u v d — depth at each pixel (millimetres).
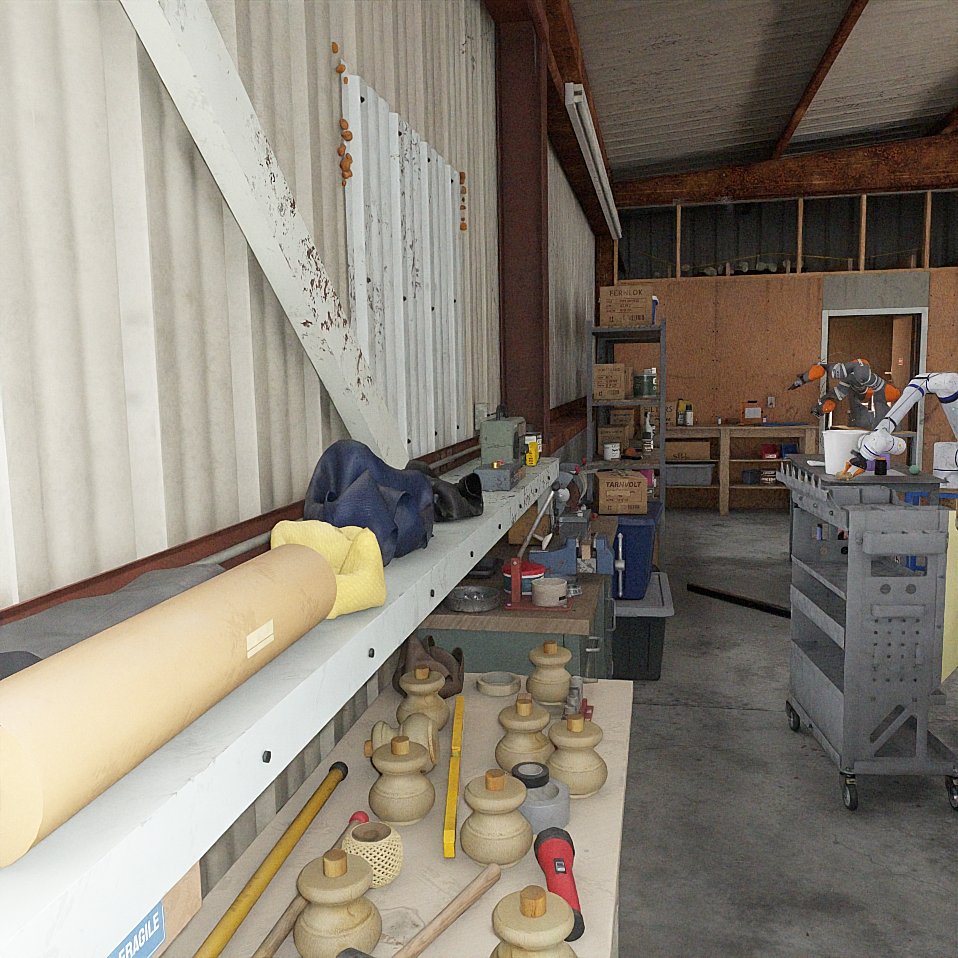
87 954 562
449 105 2942
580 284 7866
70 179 1059
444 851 1341
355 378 1791
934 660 3000
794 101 7864
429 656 2055
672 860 2743
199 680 742
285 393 1664
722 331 9365
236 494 1472
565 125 5265
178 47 1135
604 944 1146
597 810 1495
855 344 12217
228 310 1501
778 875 2651
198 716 767
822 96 7800
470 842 1321
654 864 2723
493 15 3623
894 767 3021
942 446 5682
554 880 1221
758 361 9331
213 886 1412
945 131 8729
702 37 6103
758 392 9370
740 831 2907
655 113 7795
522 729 1596
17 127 972
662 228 12711
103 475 1120
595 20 5619
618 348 9599
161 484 1253
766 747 3545
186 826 680
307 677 916
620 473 4547
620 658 4326
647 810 3057
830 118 8553
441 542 1635
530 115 3806
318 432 1841
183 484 1318
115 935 591
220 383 1417
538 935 994
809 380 8433
